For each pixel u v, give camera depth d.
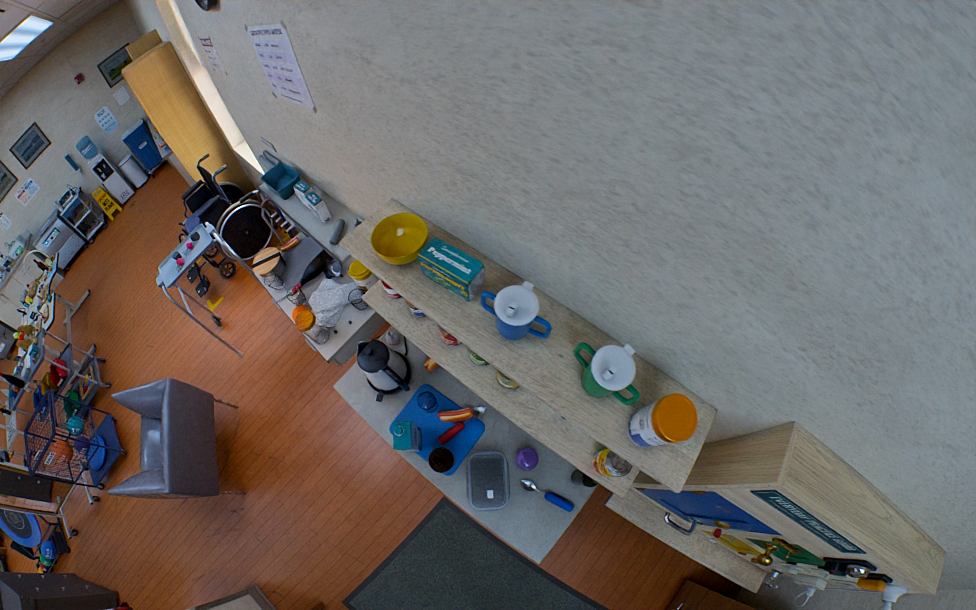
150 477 1.131
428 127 0.581
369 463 1.861
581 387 0.624
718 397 0.545
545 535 0.929
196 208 2.405
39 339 1.394
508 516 0.973
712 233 0.349
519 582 1.451
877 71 0.103
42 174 2.218
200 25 0.920
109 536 1.307
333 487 1.774
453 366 0.929
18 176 1.832
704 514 0.732
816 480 0.344
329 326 1.436
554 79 0.352
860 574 0.239
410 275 0.777
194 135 2.174
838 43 0.118
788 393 0.395
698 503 0.698
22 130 1.624
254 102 1.144
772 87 0.191
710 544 0.863
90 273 2.880
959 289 0.104
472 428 1.142
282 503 1.697
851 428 0.308
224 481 1.739
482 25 0.348
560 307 0.718
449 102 0.497
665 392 0.603
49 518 1.167
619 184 0.405
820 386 0.333
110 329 2.398
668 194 0.361
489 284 0.755
